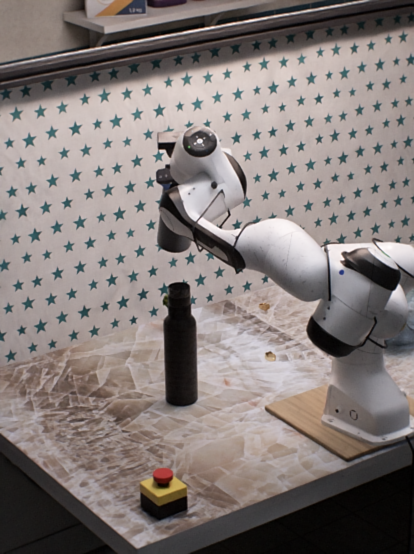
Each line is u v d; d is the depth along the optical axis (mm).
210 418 3274
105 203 3544
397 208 4109
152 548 2833
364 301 2761
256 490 2995
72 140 3435
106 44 4422
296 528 4288
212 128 3656
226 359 3539
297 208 3897
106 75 3432
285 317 3750
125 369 3498
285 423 3248
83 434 3216
